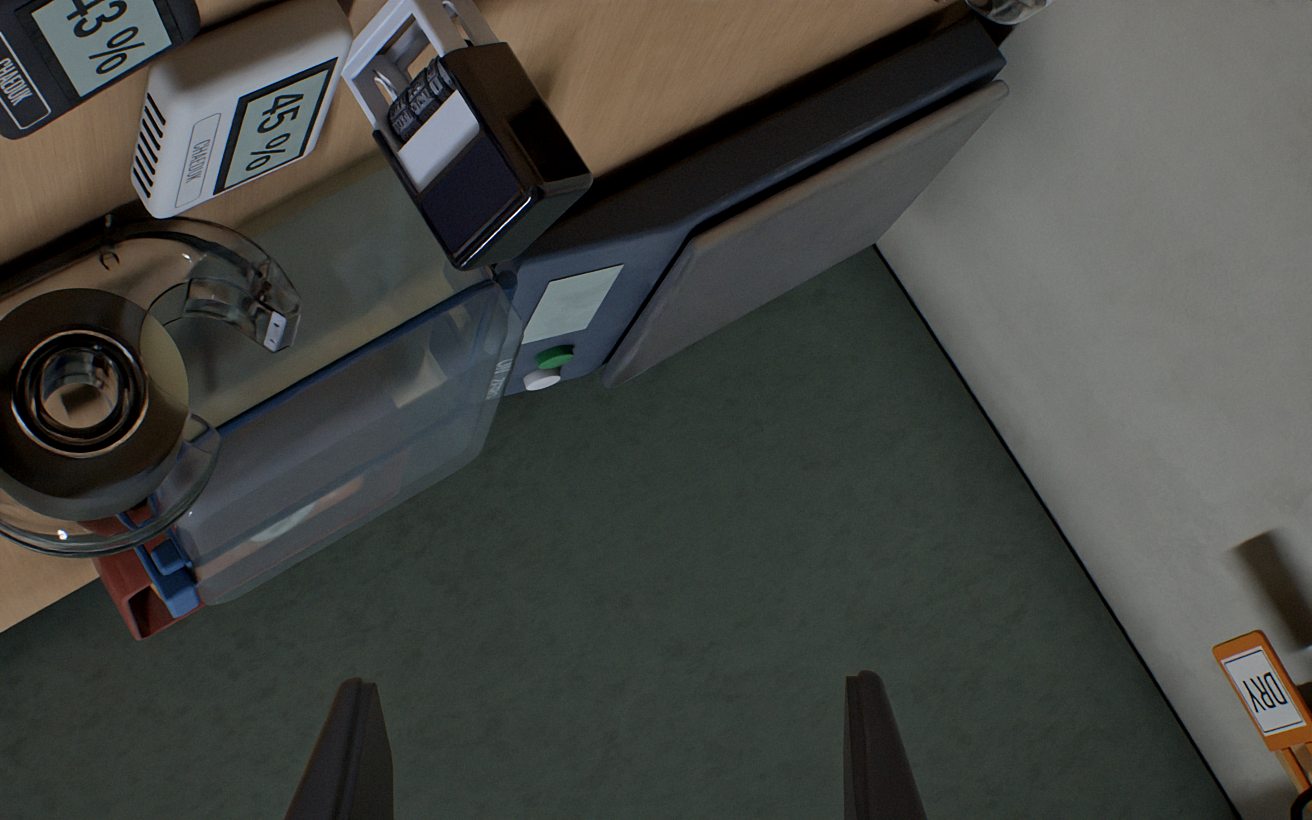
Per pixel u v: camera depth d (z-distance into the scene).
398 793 0.850
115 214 0.473
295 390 0.519
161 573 0.558
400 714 0.861
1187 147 0.725
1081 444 0.903
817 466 0.940
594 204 0.701
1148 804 0.926
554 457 0.912
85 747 0.825
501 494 0.901
